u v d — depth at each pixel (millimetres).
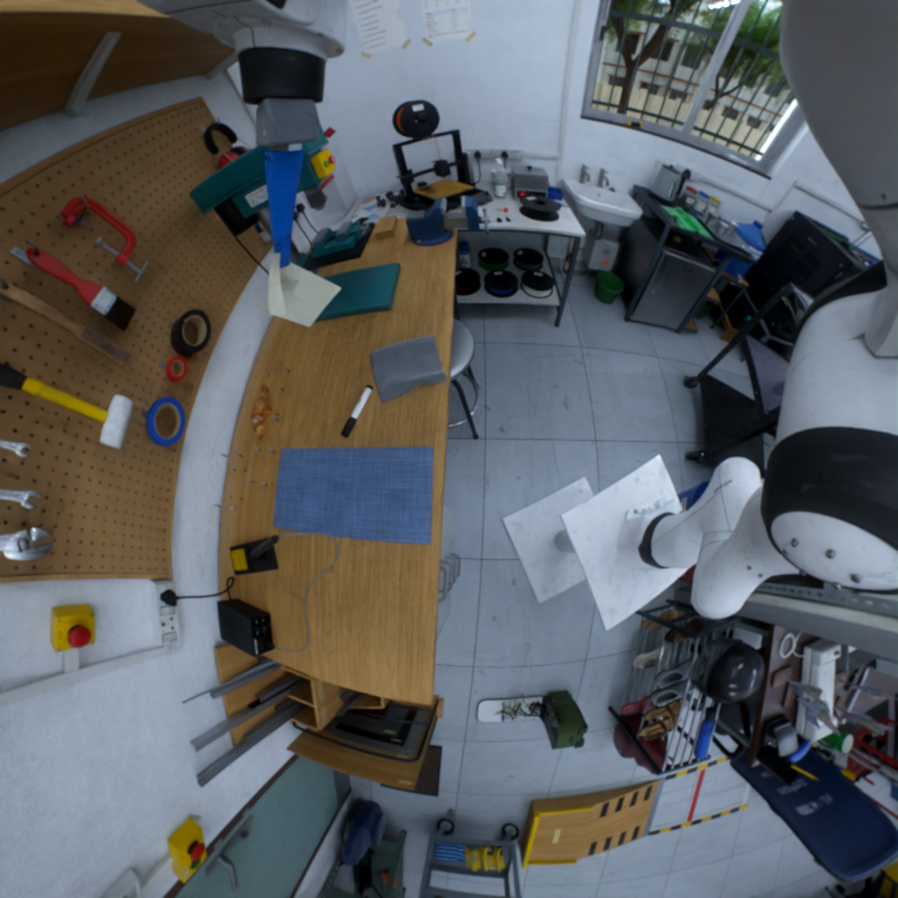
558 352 1603
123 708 169
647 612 1011
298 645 527
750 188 550
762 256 838
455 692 1124
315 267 594
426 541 573
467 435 1525
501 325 1703
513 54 398
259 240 661
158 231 286
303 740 630
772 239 703
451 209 1038
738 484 251
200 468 597
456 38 354
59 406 174
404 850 614
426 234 829
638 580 551
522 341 1651
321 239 556
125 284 259
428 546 572
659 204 825
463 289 1564
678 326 1473
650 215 1092
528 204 948
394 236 895
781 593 450
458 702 1100
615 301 1679
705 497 319
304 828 408
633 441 1393
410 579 556
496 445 1490
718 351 1462
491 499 1416
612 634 1106
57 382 166
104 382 264
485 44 371
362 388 697
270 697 592
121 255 211
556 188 1037
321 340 769
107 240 185
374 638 523
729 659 396
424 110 570
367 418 671
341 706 822
